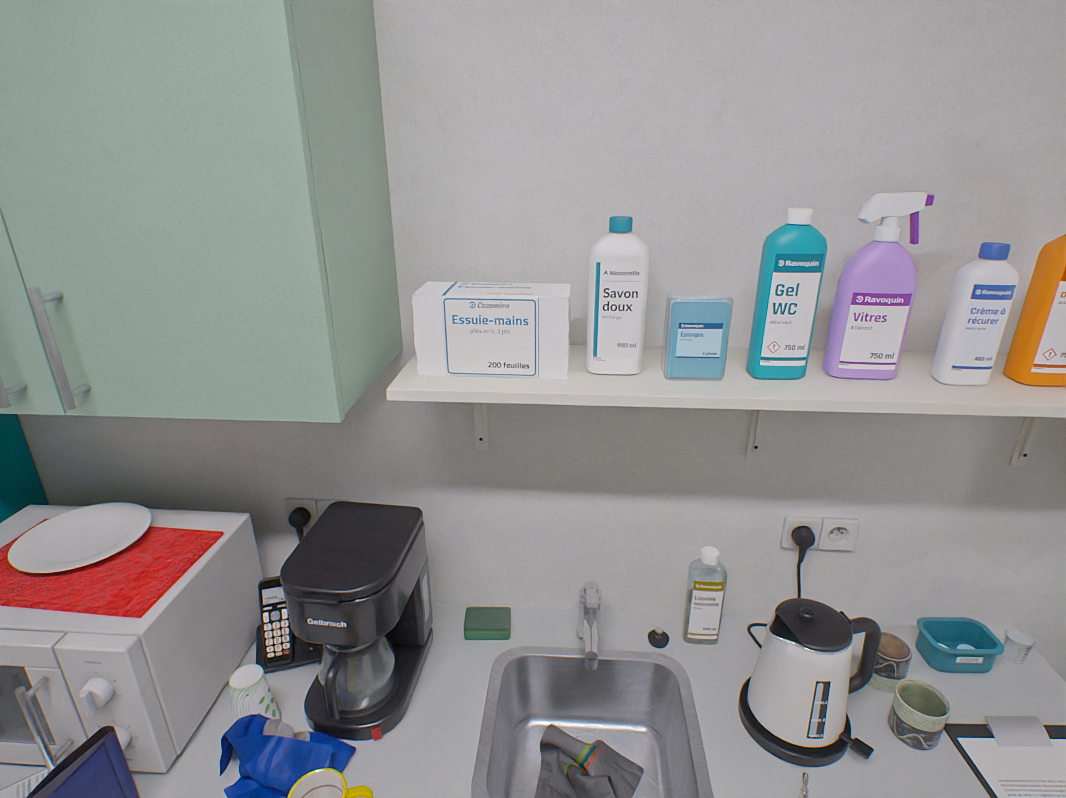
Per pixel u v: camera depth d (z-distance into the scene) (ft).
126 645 2.882
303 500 4.145
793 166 3.180
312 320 2.574
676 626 4.198
